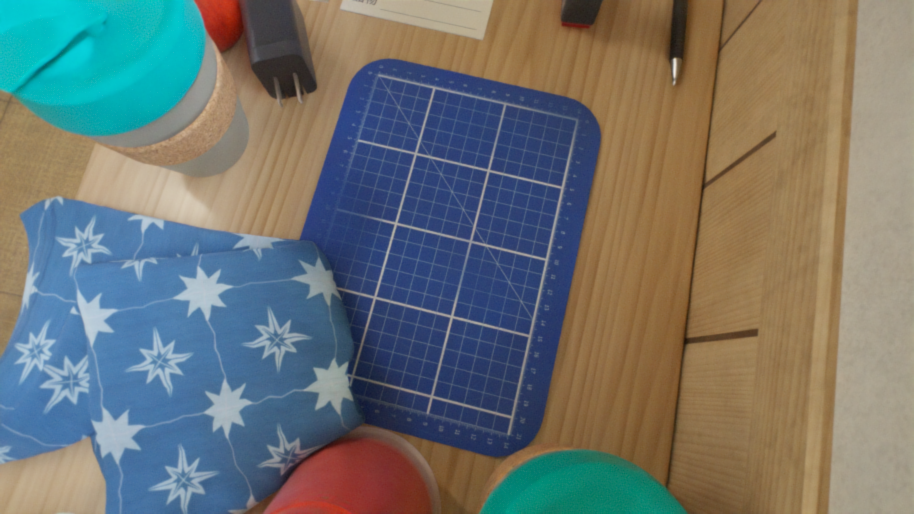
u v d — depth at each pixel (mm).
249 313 290
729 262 277
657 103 340
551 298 312
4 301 1125
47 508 292
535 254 318
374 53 349
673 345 308
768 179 255
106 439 286
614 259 319
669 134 336
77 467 296
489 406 300
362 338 308
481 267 316
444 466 295
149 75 218
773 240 227
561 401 302
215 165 313
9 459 286
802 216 210
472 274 315
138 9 231
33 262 324
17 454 283
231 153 315
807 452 180
